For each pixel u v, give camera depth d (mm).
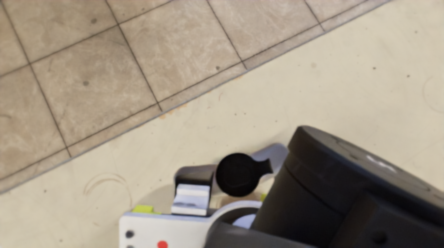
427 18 525
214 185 289
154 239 190
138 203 443
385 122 484
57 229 431
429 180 468
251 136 470
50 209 436
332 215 75
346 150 90
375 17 522
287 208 85
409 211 67
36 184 442
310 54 502
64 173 447
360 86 495
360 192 71
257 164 258
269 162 261
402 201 67
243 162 260
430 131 484
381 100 491
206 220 189
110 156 455
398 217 60
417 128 484
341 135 477
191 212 195
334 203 75
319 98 487
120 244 191
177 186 221
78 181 446
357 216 67
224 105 478
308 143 84
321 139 88
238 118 475
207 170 296
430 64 508
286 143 470
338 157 75
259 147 467
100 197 442
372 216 61
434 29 522
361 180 71
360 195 70
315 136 89
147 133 464
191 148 463
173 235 189
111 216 438
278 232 86
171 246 191
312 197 80
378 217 61
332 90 491
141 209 209
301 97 487
